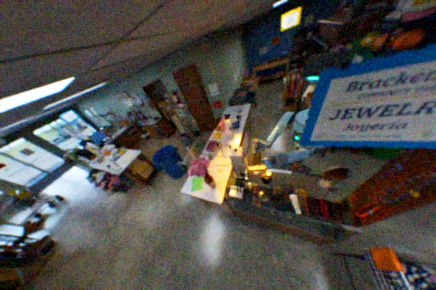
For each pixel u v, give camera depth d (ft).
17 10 0.699
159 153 9.792
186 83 10.073
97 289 6.212
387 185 2.249
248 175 4.742
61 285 6.966
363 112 1.502
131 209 9.334
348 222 2.922
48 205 12.972
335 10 11.671
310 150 2.920
